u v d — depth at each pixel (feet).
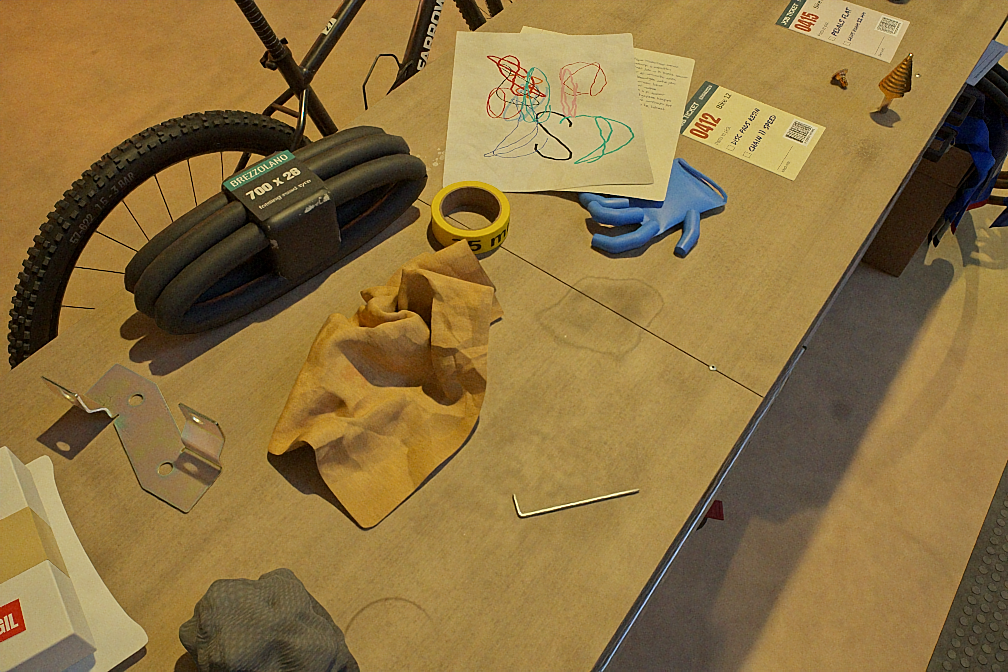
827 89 3.080
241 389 2.175
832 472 5.783
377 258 2.476
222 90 8.087
